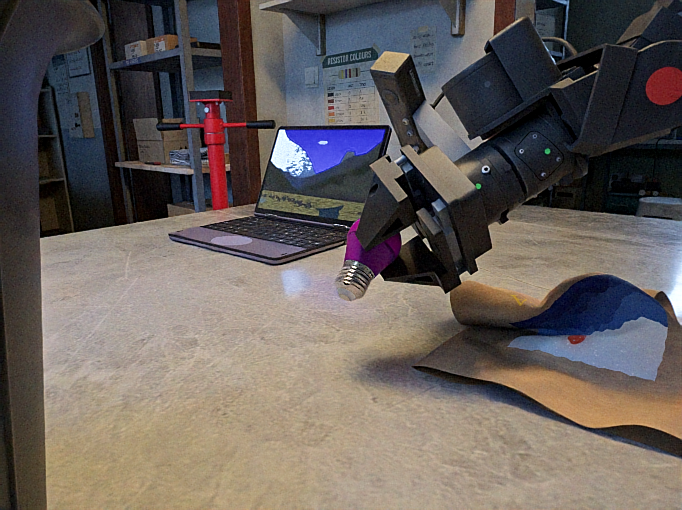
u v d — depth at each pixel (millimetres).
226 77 2163
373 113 1941
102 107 3696
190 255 778
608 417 332
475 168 373
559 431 326
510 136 376
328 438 324
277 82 2230
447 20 1649
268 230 884
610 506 263
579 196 4688
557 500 268
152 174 3995
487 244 401
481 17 1567
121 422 347
